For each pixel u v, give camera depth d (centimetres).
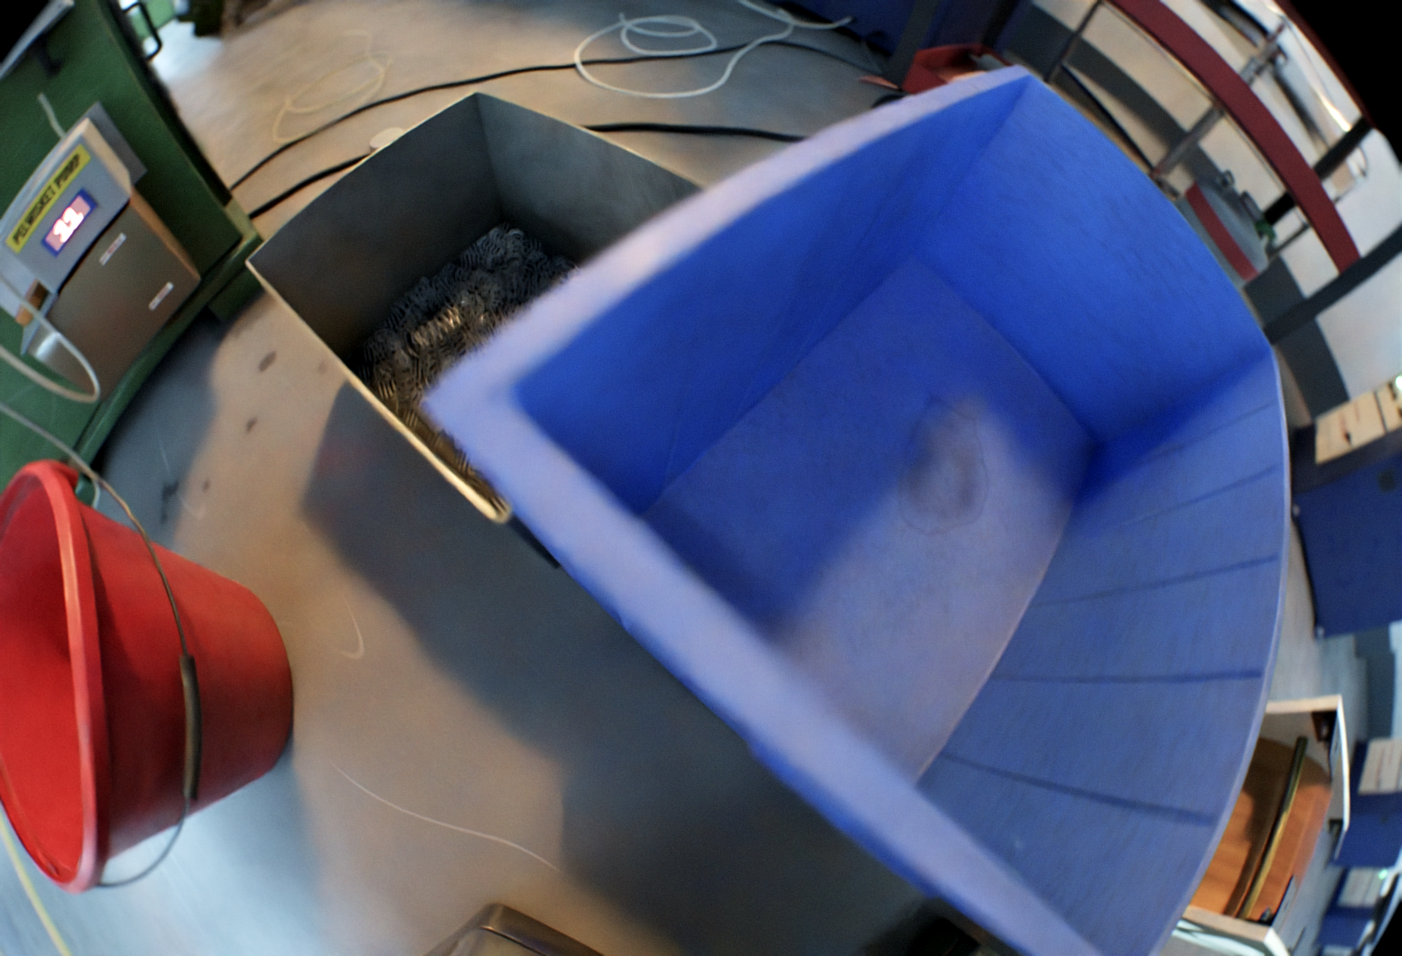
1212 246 31.3
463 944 27.9
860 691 41.8
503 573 43.0
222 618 30.0
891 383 49.1
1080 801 22.0
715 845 39.1
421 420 42.7
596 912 36.8
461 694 40.3
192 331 45.8
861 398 48.3
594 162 33.7
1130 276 32.3
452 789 38.3
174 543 39.8
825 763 11.2
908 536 45.4
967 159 34.6
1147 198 24.7
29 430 23.5
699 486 44.7
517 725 40.2
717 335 23.1
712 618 11.8
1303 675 50.5
